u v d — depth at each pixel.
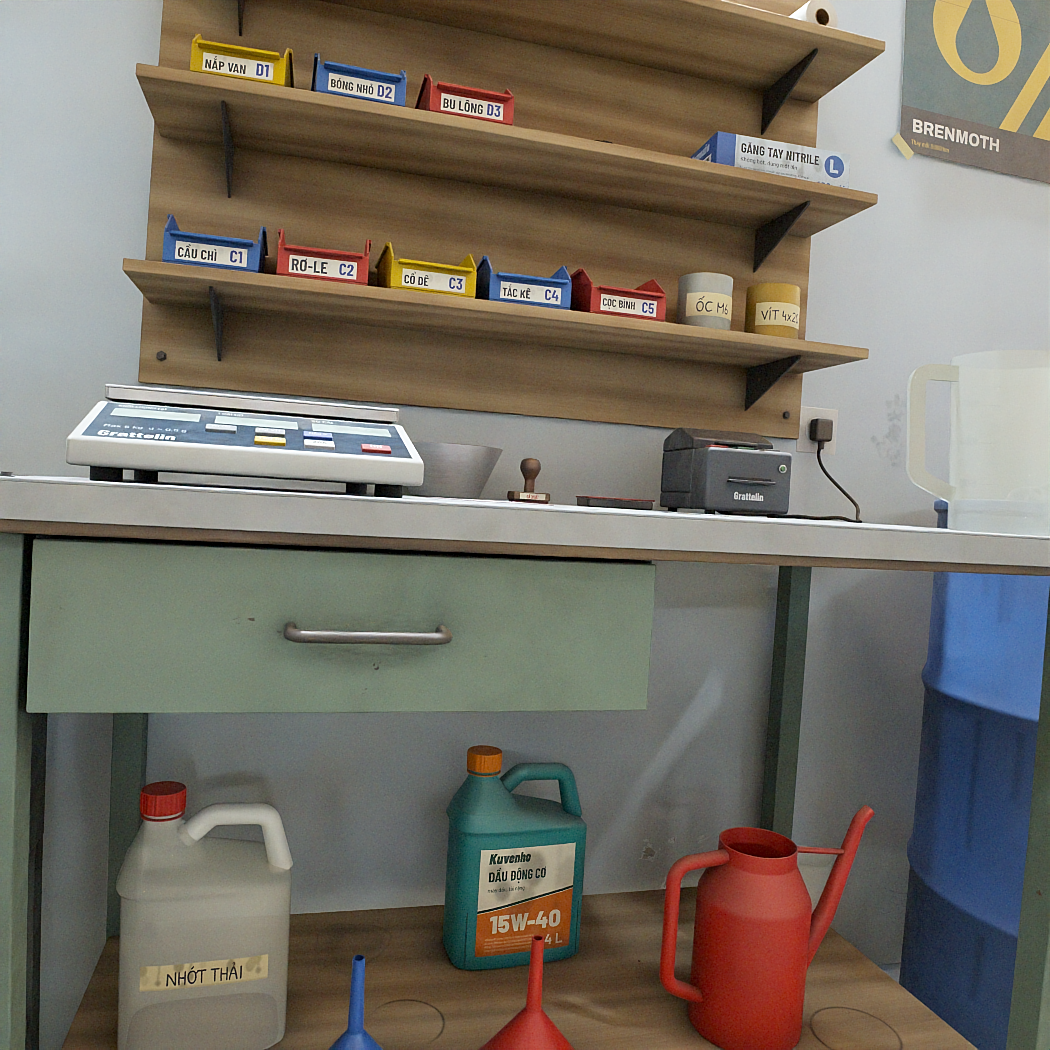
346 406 0.837
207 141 1.172
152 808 0.905
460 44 1.269
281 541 0.629
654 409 1.375
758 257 1.397
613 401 1.356
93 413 0.719
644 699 0.724
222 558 0.630
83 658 0.607
